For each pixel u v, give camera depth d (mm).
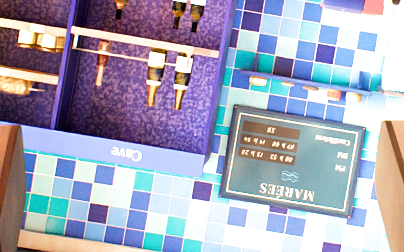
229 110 5864
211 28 5838
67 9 5823
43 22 5822
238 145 5858
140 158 5500
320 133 5865
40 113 5831
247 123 5856
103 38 5498
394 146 243
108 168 5858
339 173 5871
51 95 5830
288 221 5881
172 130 5845
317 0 5861
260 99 5865
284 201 5868
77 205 5859
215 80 5511
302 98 5869
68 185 5856
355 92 5744
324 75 5869
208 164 5867
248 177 5862
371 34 5869
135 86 5837
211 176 5869
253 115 5856
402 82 5316
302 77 5867
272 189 5866
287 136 5862
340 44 5867
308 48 5865
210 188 5870
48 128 5834
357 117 5877
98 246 5820
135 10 5829
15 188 234
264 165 5862
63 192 5856
